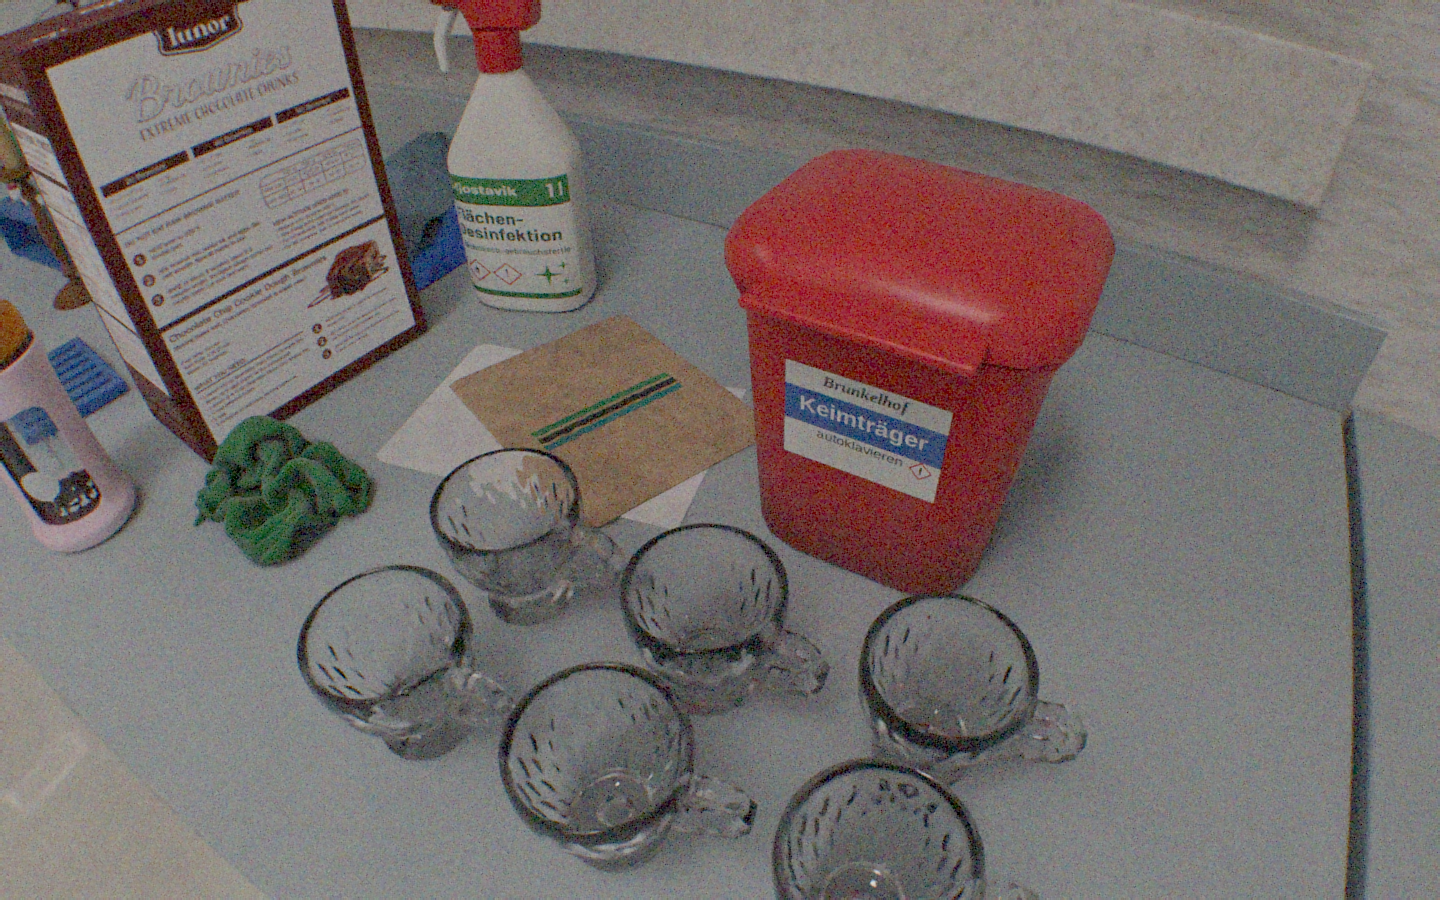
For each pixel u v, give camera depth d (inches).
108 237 15.33
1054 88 20.17
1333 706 15.42
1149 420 22.22
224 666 15.55
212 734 14.40
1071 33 19.08
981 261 12.55
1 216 28.46
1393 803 13.75
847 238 13.08
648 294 26.32
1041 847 13.45
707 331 24.78
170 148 15.71
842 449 15.35
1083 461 20.86
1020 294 12.09
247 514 17.69
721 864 13.20
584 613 16.96
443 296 26.14
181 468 19.86
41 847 43.83
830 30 21.99
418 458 20.25
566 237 23.64
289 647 16.00
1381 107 18.00
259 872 12.55
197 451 19.92
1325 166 17.96
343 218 20.37
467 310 25.50
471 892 12.64
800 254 12.91
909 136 25.13
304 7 16.85
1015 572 18.05
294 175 18.63
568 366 23.17
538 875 12.93
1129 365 24.17
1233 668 16.17
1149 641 16.69
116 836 45.16
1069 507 19.60
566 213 23.18
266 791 13.65
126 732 14.24
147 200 15.76
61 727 50.39
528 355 23.53
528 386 22.46
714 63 24.31
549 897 12.67
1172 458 21.05
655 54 25.02
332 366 22.02
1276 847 13.27
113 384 21.88
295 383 21.17
